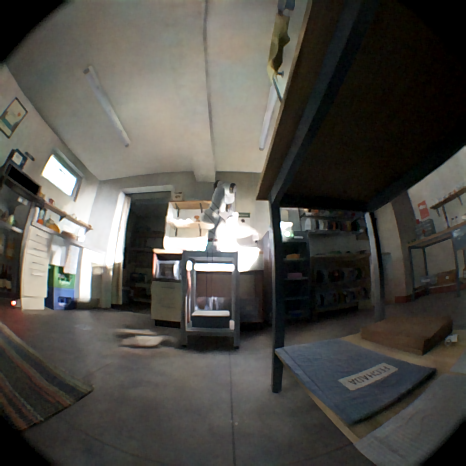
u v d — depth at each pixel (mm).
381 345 404
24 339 395
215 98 1519
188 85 1165
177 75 1043
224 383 651
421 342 243
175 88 1176
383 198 662
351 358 365
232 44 902
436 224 1667
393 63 139
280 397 508
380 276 689
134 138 1948
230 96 1499
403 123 287
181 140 2125
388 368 238
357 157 491
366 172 560
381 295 663
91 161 2182
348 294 2076
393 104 246
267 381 659
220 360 943
